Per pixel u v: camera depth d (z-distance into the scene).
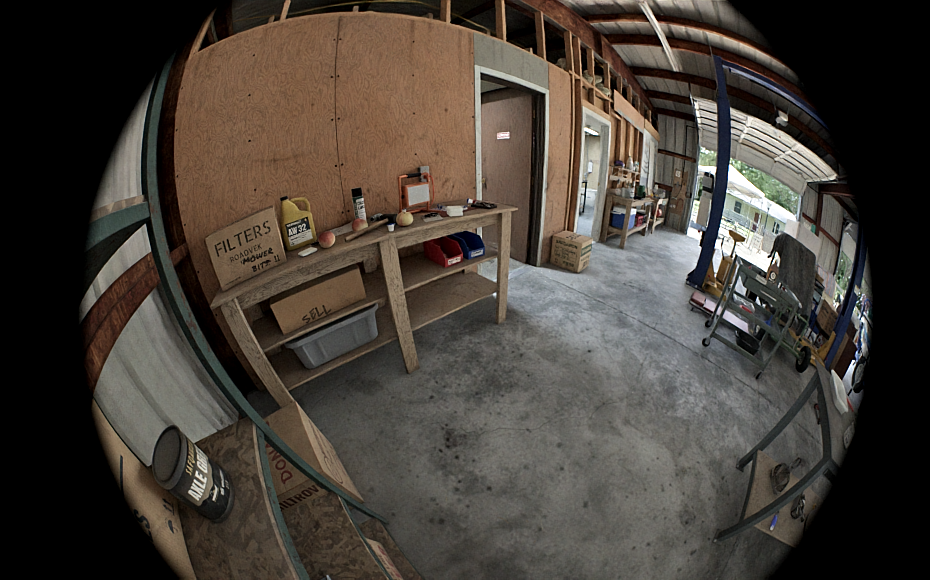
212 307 0.619
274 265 0.870
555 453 1.114
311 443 0.731
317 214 1.228
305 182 1.088
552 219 2.789
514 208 1.547
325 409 1.313
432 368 1.644
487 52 1.285
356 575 0.327
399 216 1.140
